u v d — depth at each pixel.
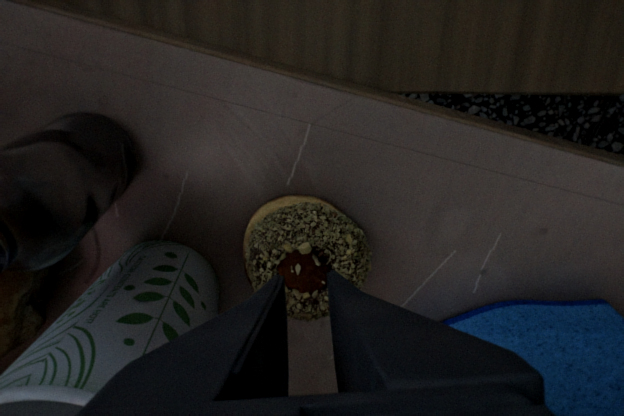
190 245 0.229
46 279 0.220
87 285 0.239
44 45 0.192
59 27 0.189
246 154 0.210
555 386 0.228
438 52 0.230
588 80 0.235
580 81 0.235
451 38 0.228
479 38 0.228
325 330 0.249
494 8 0.222
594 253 0.229
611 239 0.226
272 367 0.103
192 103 0.201
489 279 0.235
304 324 0.247
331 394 0.061
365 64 0.233
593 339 0.216
